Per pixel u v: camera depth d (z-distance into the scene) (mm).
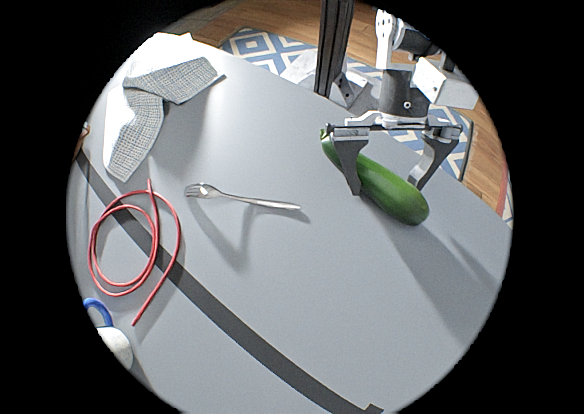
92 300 226
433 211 289
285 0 1596
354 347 246
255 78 369
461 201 292
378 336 248
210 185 291
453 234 279
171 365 245
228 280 274
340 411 224
